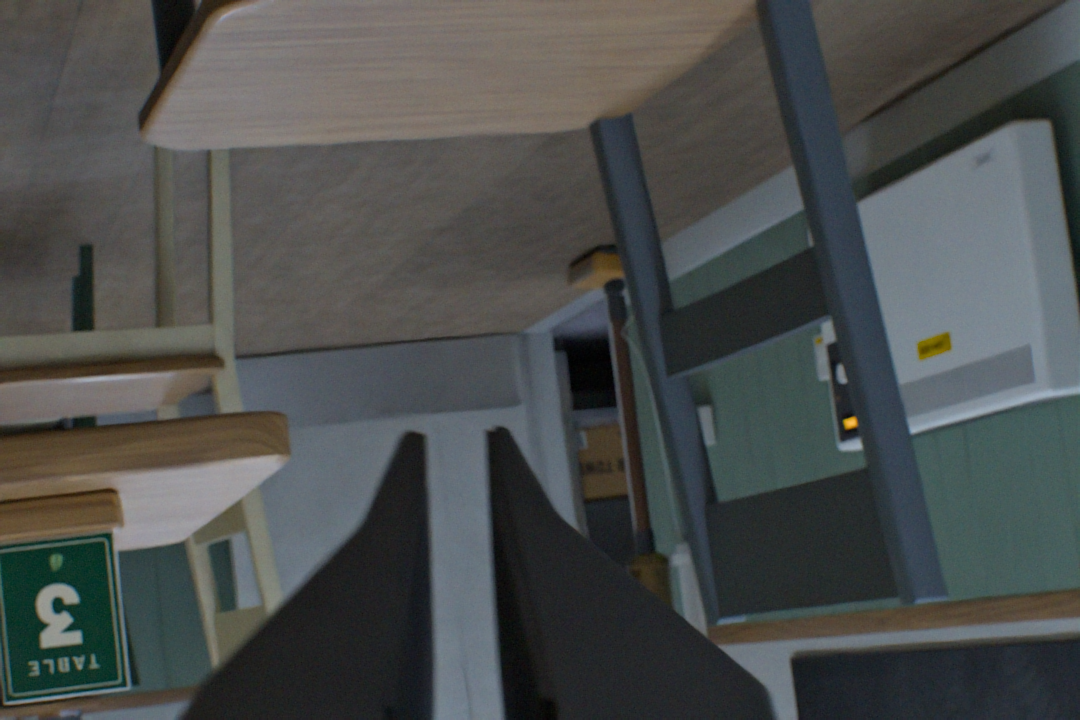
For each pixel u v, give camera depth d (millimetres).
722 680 223
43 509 1284
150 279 5037
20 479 1207
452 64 1632
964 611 4075
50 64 3205
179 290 5229
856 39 3641
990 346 3675
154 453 1226
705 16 1586
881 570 1563
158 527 1676
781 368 4785
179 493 1388
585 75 1714
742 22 1615
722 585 1827
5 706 6935
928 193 3837
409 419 6549
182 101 1642
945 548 4130
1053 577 3764
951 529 4100
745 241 4913
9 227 4289
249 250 4834
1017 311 3580
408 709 238
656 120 4055
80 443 1217
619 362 5413
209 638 3466
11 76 3243
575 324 6675
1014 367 3605
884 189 3997
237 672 227
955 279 3770
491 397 6615
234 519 3263
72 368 3078
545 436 6687
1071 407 3660
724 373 5098
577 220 4961
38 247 4517
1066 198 3620
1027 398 3580
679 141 4261
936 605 4180
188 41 1522
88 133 3634
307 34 1507
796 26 1545
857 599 1607
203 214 4392
